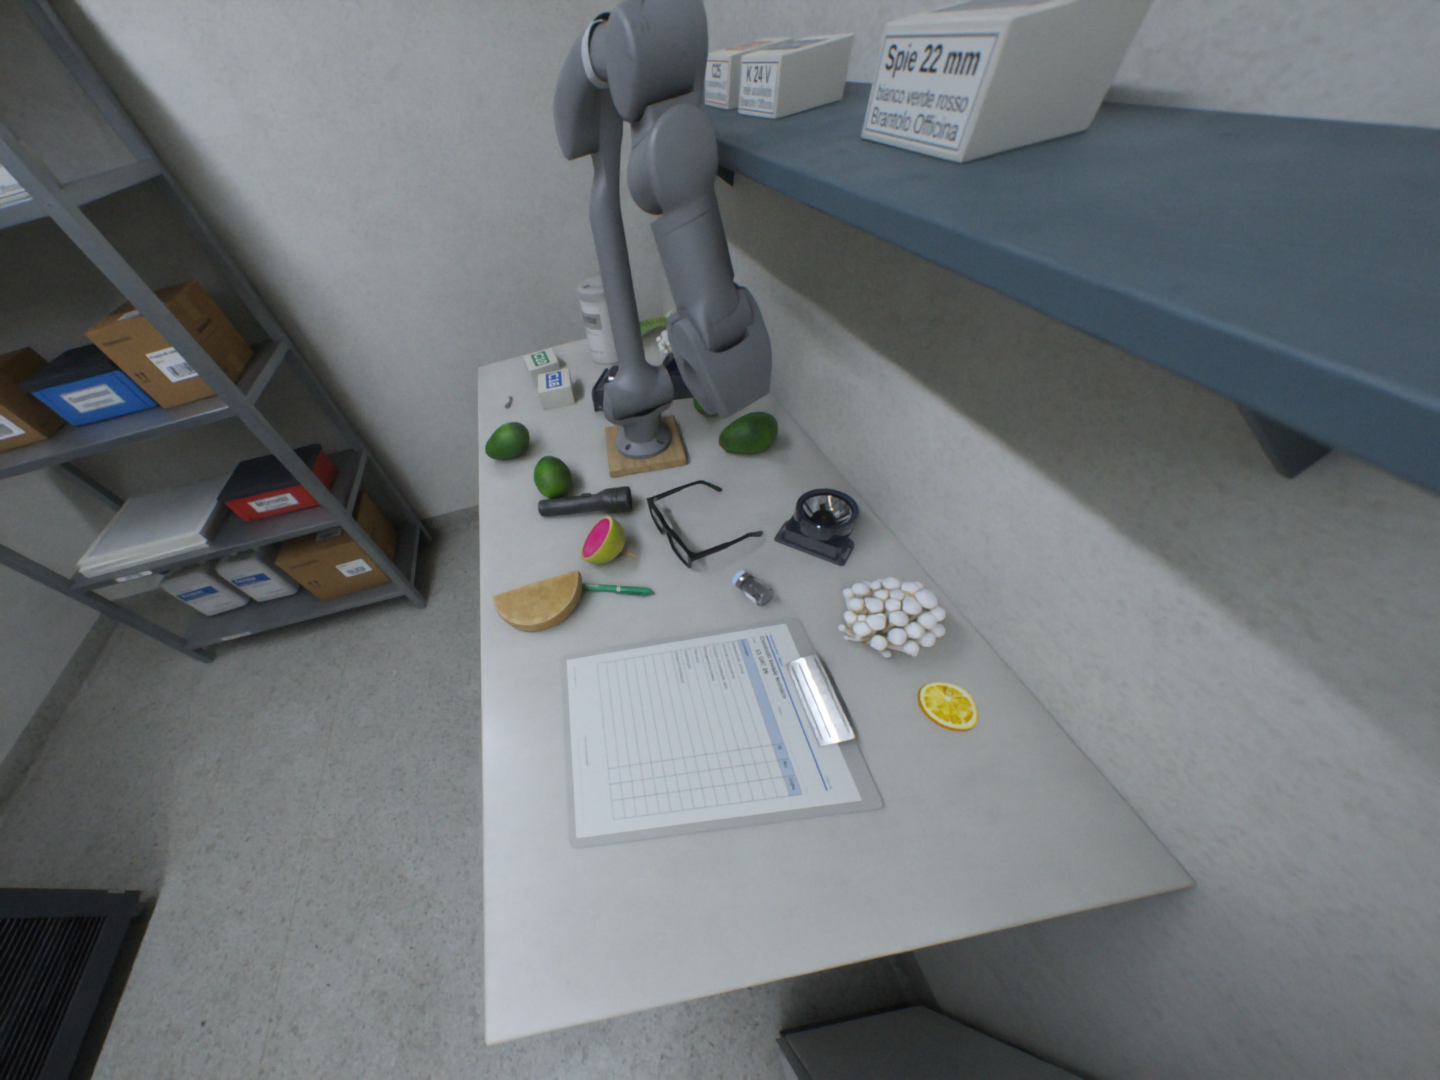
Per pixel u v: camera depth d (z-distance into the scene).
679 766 0.489
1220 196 0.194
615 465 0.811
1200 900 0.368
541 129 1.134
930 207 0.243
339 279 1.300
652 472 0.806
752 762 0.478
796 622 0.570
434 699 1.576
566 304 1.461
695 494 0.752
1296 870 0.306
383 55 0.997
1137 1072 0.467
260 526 1.470
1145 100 0.284
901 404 0.556
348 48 0.981
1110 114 0.283
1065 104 0.260
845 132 0.371
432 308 1.400
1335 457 0.247
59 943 1.162
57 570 1.911
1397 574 0.237
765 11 0.620
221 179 1.101
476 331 1.475
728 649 0.563
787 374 0.812
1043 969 0.562
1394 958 0.272
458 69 1.032
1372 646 0.251
